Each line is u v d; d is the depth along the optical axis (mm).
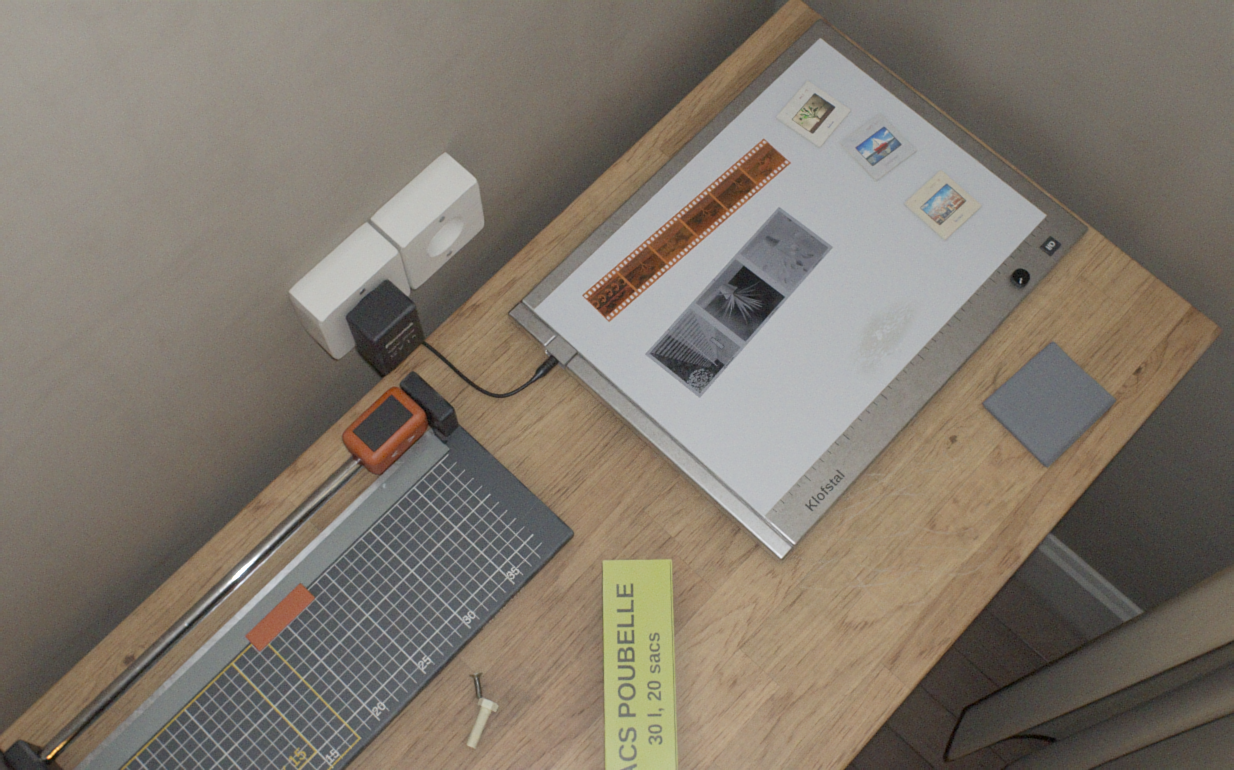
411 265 1186
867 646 1226
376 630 1210
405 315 1148
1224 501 1595
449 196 1165
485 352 1314
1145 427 1605
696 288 1321
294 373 1248
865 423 1278
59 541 1128
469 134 1194
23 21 726
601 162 1465
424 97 1093
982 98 1395
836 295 1320
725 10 1443
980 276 1328
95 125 823
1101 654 1419
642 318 1310
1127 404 1304
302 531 1255
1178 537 1727
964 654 2086
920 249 1337
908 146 1372
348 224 1138
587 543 1254
